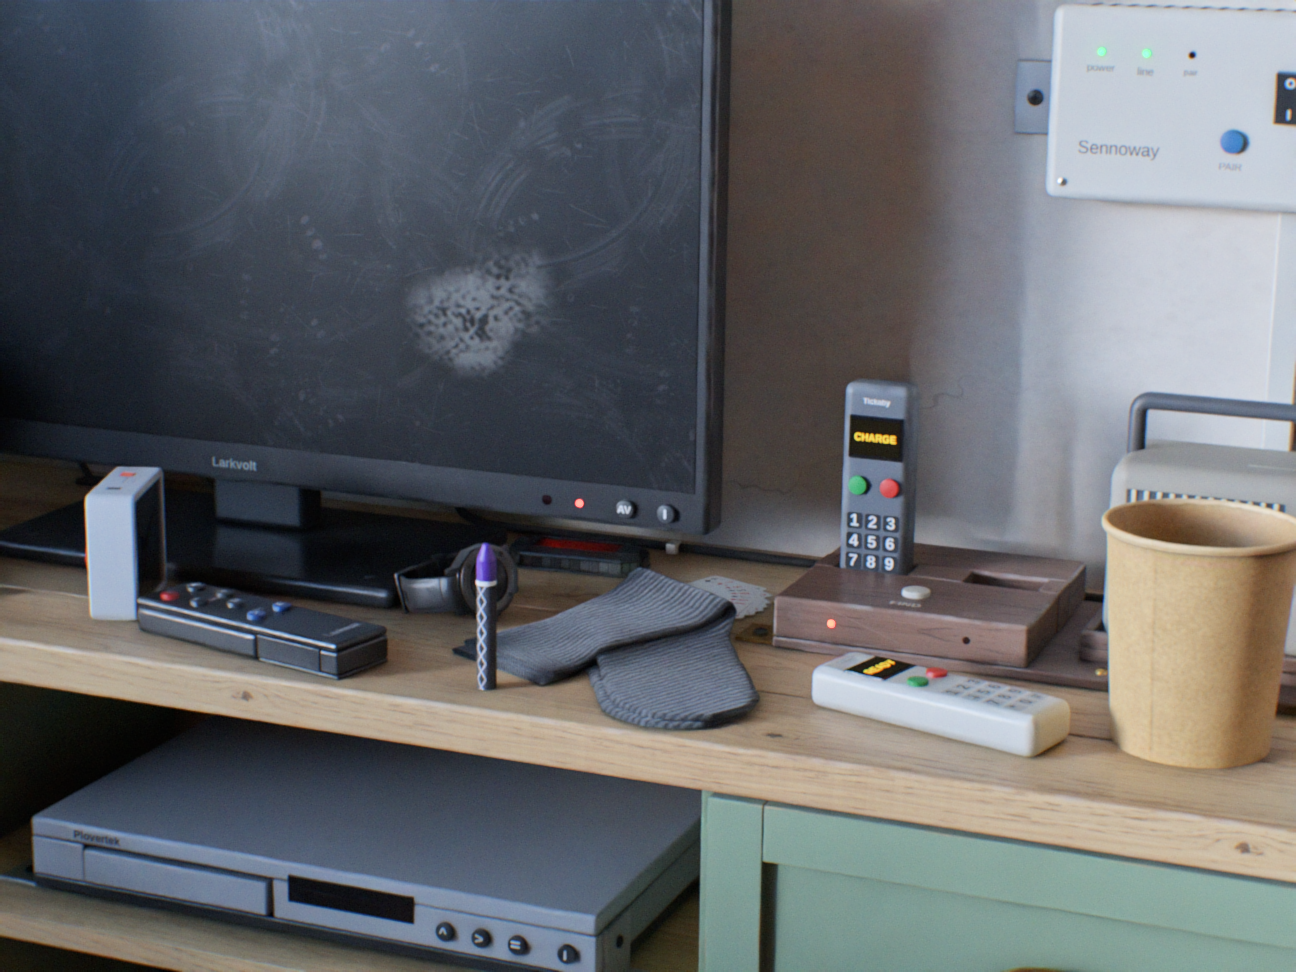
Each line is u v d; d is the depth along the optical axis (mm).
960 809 1393
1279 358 1675
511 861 1661
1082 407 1751
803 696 1531
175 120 1763
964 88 1733
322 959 1643
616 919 1600
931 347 1783
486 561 1512
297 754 1856
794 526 1853
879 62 1751
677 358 1659
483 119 1674
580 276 1672
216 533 1830
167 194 1779
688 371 1658
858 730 1470
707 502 1676
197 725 1915
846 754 1429
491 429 1723
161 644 1613
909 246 1773
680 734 1458
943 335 1778
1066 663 1575
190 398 1810
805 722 1482
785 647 1621
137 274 1803
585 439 1697
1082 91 1664
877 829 1416
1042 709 1433
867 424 1657
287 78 1722
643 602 1661
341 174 1723
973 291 1763
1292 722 1496
